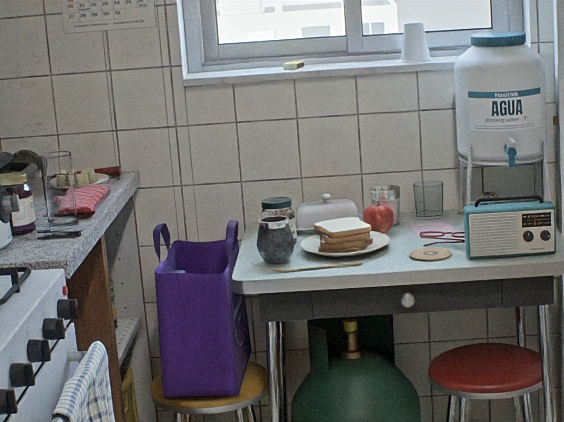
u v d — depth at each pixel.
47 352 1.848
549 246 2.474
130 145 2.940
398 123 2.910
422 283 2.450
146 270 3.015
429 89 2.889
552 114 2.895
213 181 2.956
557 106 2.739
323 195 2.827
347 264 2.506
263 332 3.045
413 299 2.475
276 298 2.519
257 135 2.926
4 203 2.213
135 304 3.006
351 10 2.958
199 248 2.840
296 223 2.836
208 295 2.572
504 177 2.935
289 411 3.094
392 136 2.918
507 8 2.958
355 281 2.452
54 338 1.946
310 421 2.712
